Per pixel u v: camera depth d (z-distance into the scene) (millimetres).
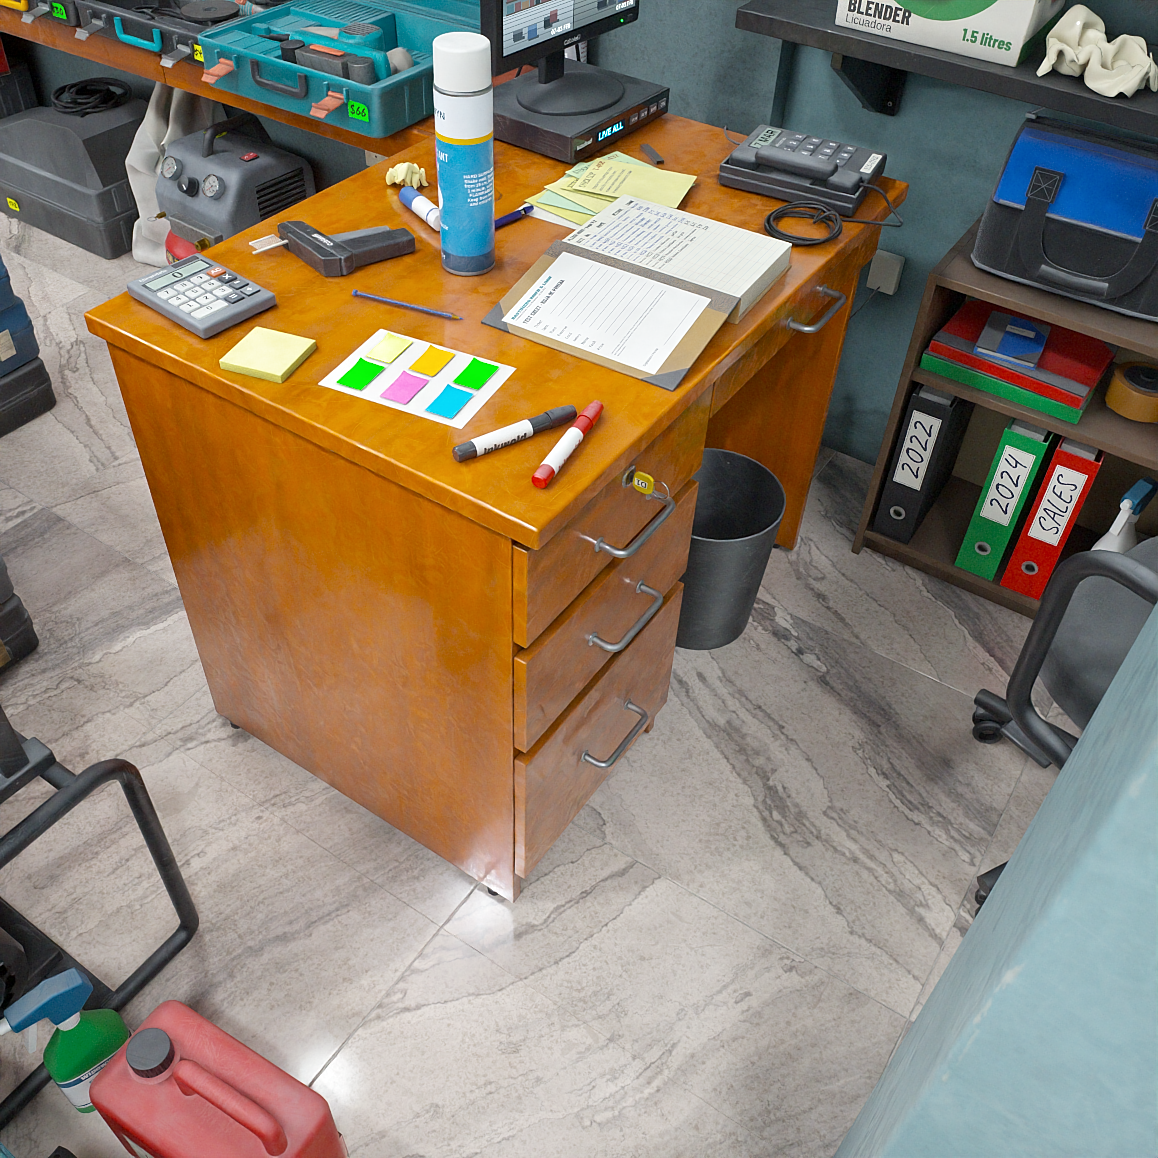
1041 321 1881
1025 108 1761
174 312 1243
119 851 1607
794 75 1946
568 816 1545
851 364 2224
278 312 1281
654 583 1440
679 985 1493
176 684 1838
